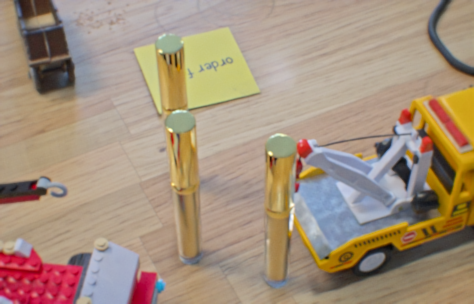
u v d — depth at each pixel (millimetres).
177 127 525
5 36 760
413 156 567
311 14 775
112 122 698
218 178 662
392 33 759
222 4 784
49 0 741
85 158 675
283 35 758
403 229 583
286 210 545
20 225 637
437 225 595
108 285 546
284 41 754
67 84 724
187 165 543
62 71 719
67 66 708
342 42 753
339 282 606
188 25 767
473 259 617
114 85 723
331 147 680
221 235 630
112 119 700
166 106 598
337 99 712
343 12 776
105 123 697
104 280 546
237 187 657
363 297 598
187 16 774
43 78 728
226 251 622
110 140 686
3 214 643
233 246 624
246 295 600
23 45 720
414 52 745
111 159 674
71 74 710
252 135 688
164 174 665
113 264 555
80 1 787
